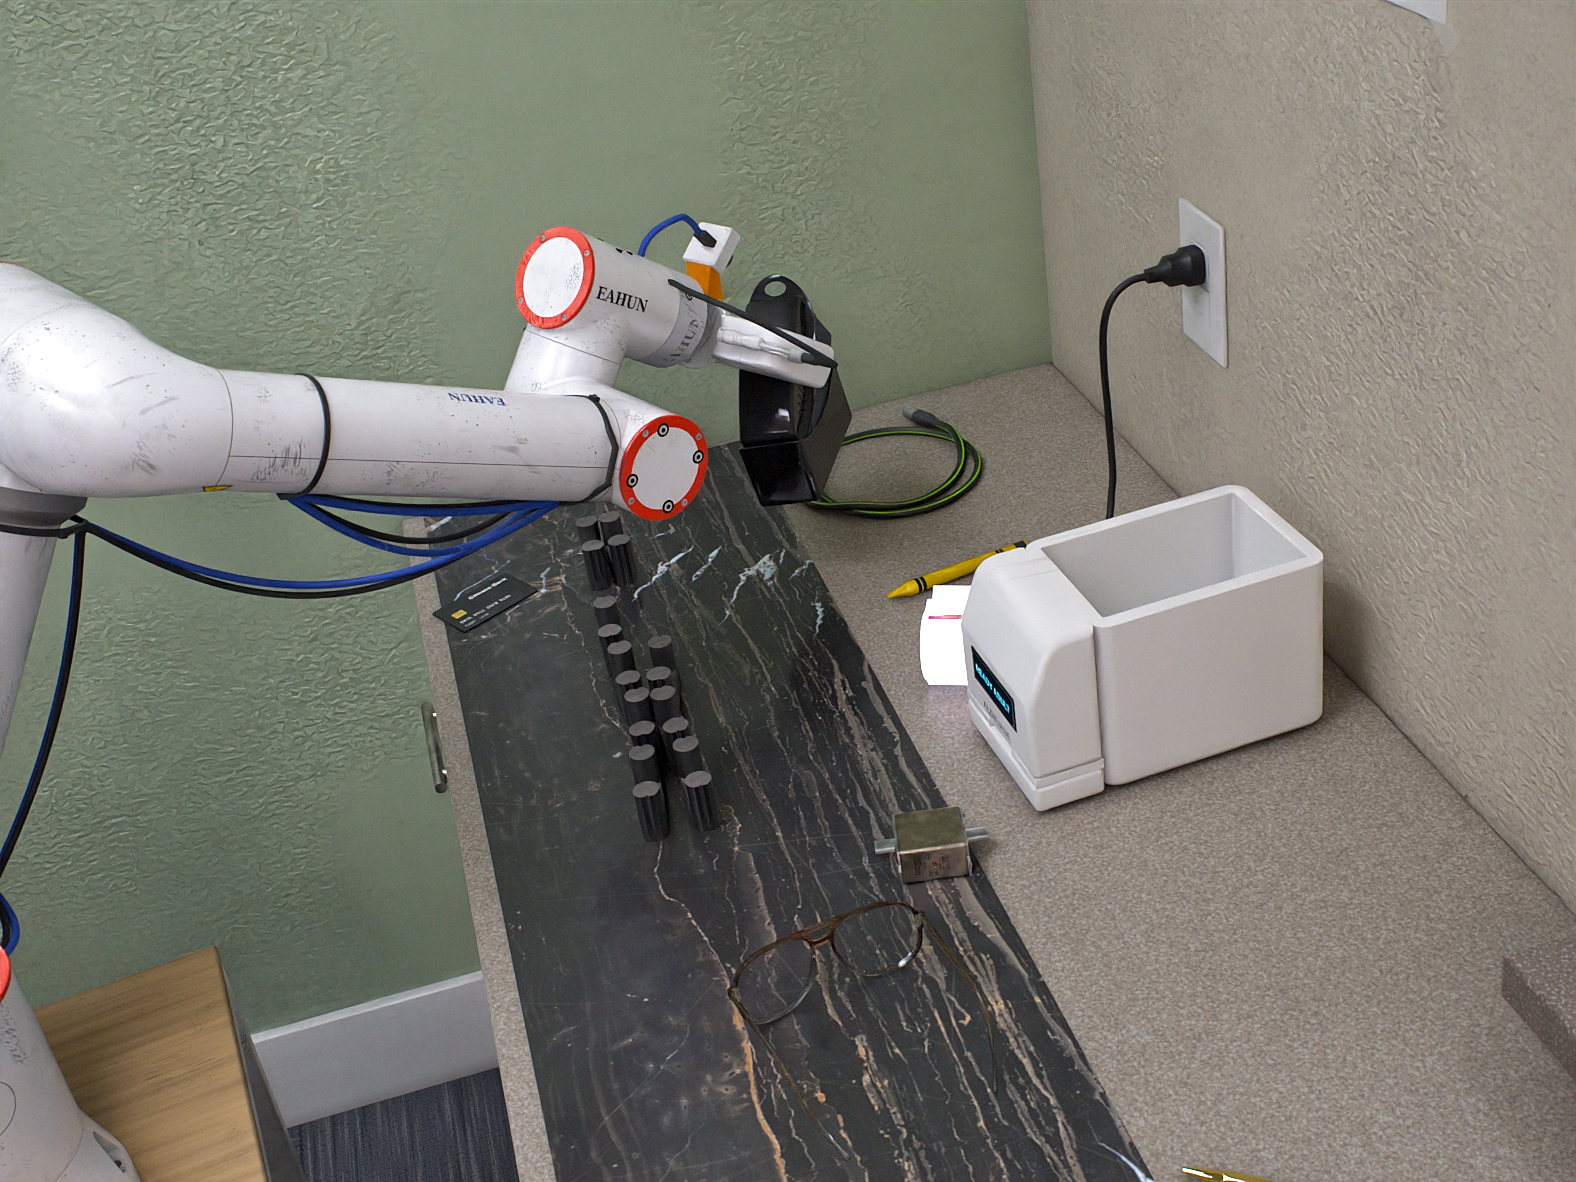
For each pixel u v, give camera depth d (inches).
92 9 64.85
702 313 60.47
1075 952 50.90
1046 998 49.55
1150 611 53.49
